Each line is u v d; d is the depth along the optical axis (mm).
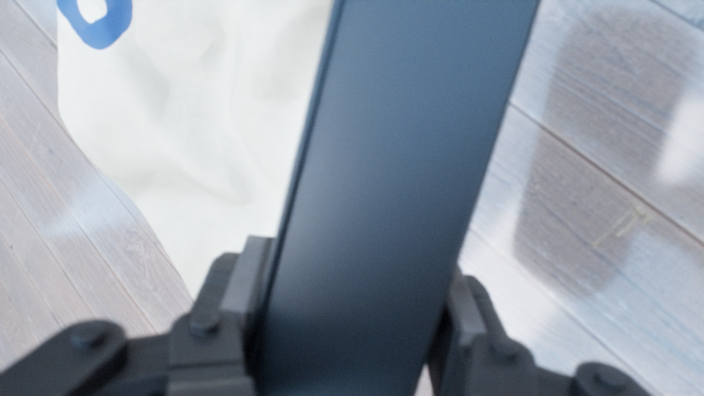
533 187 216
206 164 295
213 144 296
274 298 108
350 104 100
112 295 425
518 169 219
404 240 104
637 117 191
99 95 297
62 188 449
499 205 226
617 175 197
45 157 460
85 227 436
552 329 220
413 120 100
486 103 99
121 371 94
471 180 101
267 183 299
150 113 285
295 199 105
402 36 97
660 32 183
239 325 109
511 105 217
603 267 205
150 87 282
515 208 222
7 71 480
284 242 106
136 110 285
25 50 454
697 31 177
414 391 110
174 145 290
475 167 101
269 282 107
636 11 187
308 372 111
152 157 302
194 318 100
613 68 193
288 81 248
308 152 102
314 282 107
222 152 297
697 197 184
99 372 88
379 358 109
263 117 267
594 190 203
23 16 448
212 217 318
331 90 100
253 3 235
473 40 97
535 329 224
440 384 118
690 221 186
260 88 256
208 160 295
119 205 401
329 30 97
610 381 98
